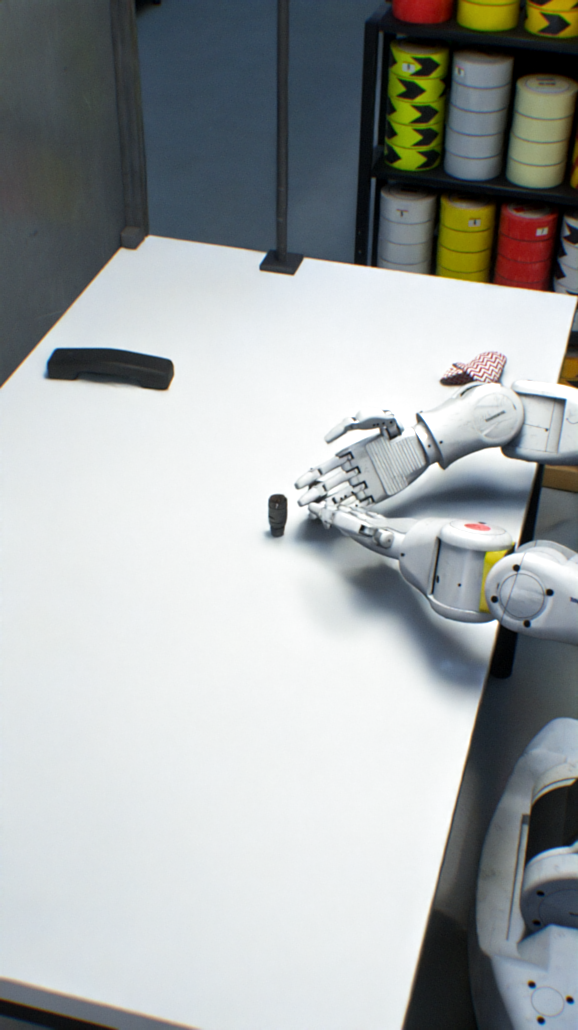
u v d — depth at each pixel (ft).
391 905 4.063
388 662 4.891
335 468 5.390
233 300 7.010
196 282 7.157
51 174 6.431
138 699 4.721
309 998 3.814
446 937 7.109
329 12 19.181
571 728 6.609
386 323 6.848
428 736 4.607
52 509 5.574
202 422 6.105
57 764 4.480
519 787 6.481
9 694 4.731
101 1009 3.807
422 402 6.270
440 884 7.373
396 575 5.279
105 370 6.281
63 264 6.748
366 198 9.409
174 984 3.841
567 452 5.367
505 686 8.584
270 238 13.549
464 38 8.573
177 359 6.534
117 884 4.106
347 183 14.627
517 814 6.414
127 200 7.379
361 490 5.424
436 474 5.819
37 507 5.583
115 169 7.188
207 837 4.251
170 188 14.442
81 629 5.001
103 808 4.336
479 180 9.166
